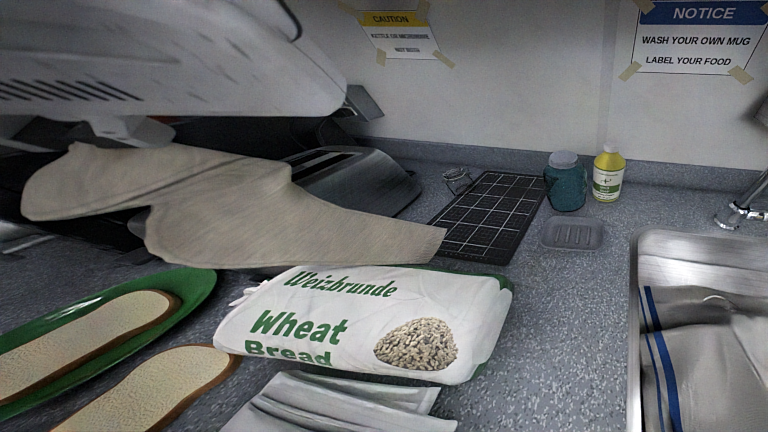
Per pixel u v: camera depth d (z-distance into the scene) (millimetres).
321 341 210
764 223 472
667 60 377
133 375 245
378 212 432
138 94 81
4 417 215
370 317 222
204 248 148
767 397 264
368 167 409
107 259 381
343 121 640
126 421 216
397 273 268
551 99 473
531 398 240
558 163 398
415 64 466
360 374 255
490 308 247
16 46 63
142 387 237
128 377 244
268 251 175
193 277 344
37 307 313
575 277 361
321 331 214
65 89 74
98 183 102
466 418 227
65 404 232
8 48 63
